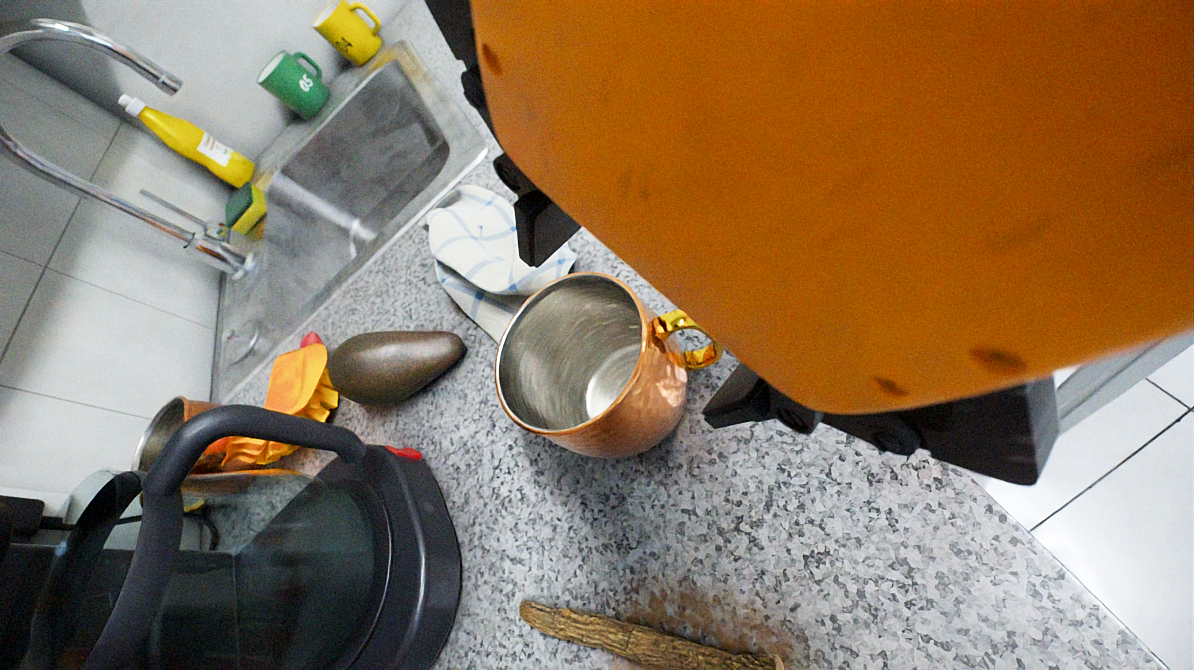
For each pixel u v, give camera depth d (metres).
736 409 0.132
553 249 0.168
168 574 0.211
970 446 0.089
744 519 0.250
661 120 0.056
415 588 0.284
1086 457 0.831
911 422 0.099
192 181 0.896
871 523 0.223
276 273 0.713
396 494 0.324
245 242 0.791
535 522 0.309
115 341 0.557
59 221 0.598
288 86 0.850
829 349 0.070
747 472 0.260
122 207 0.604
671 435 0.289
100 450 0.466
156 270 0.682
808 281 0.060
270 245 0.751
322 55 0.935
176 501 0.230
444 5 0.101
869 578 0.214
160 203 0.677
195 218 0.713
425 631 0.280
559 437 0.235
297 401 0.452
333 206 0.955
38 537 0.375
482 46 0.076
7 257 0.511
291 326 0.580
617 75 0.055
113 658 0.194
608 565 0.275
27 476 0.402
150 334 0.604
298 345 0.557
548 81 0.067
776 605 0.227
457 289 0.397
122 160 0.773
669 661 0.227
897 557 0.212
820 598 0.220
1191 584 0.701
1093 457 0.826
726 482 0.263
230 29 0.840
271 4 0.844
